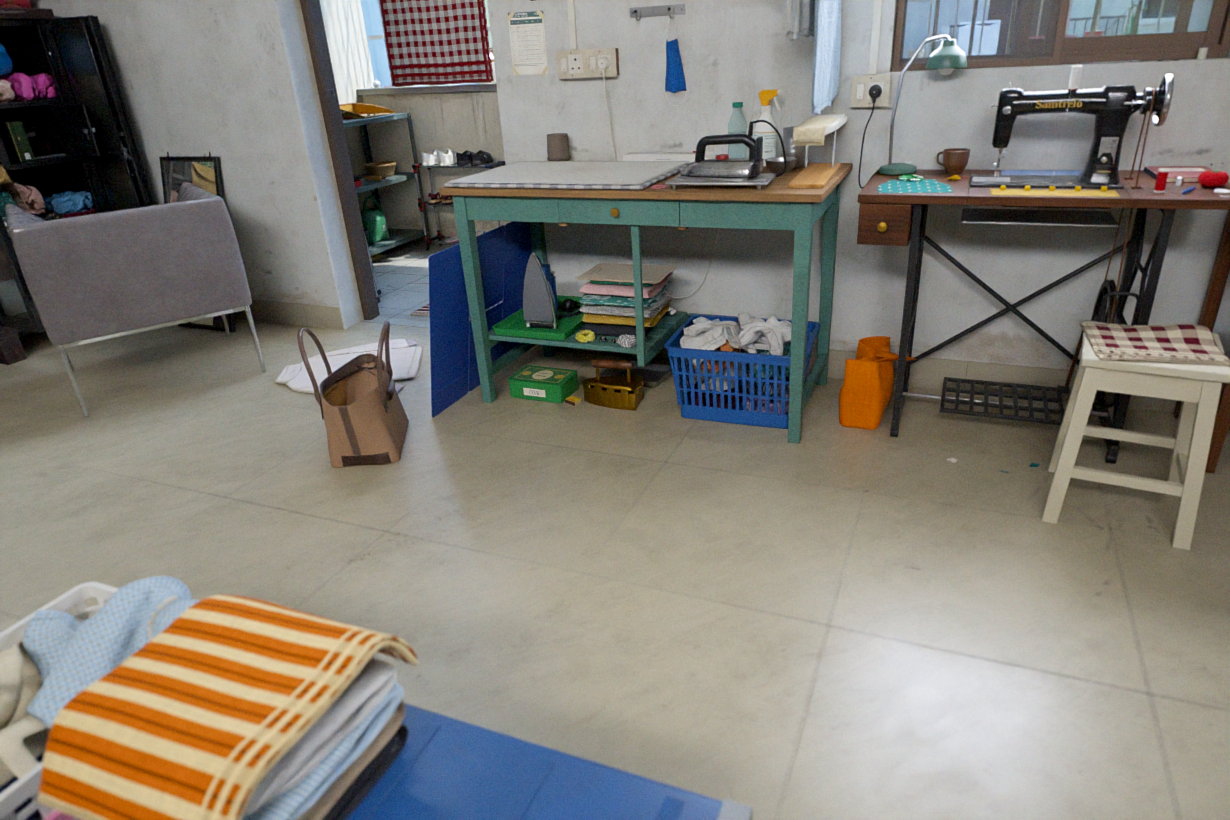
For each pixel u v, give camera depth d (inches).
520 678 64.82
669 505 87.68
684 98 109.02
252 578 79.46
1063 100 83.44
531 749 41.40
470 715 61.49
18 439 113.17
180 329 156.83
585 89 113.92
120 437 111.90
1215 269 91.78
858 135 102.57
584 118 115.77
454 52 182.98
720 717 59.97
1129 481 76.22
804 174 94.05
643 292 105.46
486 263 114.27
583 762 40.47
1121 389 73.89
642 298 100.65
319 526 87.65
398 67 189.78
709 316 112.98
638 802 38.17
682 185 94.49
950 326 108.06
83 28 138.80
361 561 81.12
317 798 35.12
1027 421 94.01
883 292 109.63
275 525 88.34
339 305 149.35
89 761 33.53
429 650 68.45
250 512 91.20
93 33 138.55
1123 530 78.86
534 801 38.53
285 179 141.81
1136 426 98.53
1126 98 81.05
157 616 49.43
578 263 126.08
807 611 70.40
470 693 63.60
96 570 82.22
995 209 94.05
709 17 103.57
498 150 198.41
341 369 106.23
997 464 91.93
